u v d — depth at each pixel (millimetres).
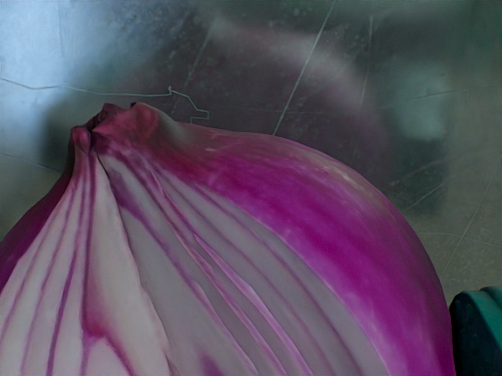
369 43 127
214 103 133
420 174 137
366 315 85
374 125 133
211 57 129
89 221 97
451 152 135
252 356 97
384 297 88
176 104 133
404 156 135
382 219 98
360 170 137
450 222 140
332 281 85
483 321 102
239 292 93
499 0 123
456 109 131
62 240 96
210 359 102
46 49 130
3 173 140
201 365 104
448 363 96
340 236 89
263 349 95
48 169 139
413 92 130
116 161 94
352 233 91
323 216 90
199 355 103
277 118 133
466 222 140
